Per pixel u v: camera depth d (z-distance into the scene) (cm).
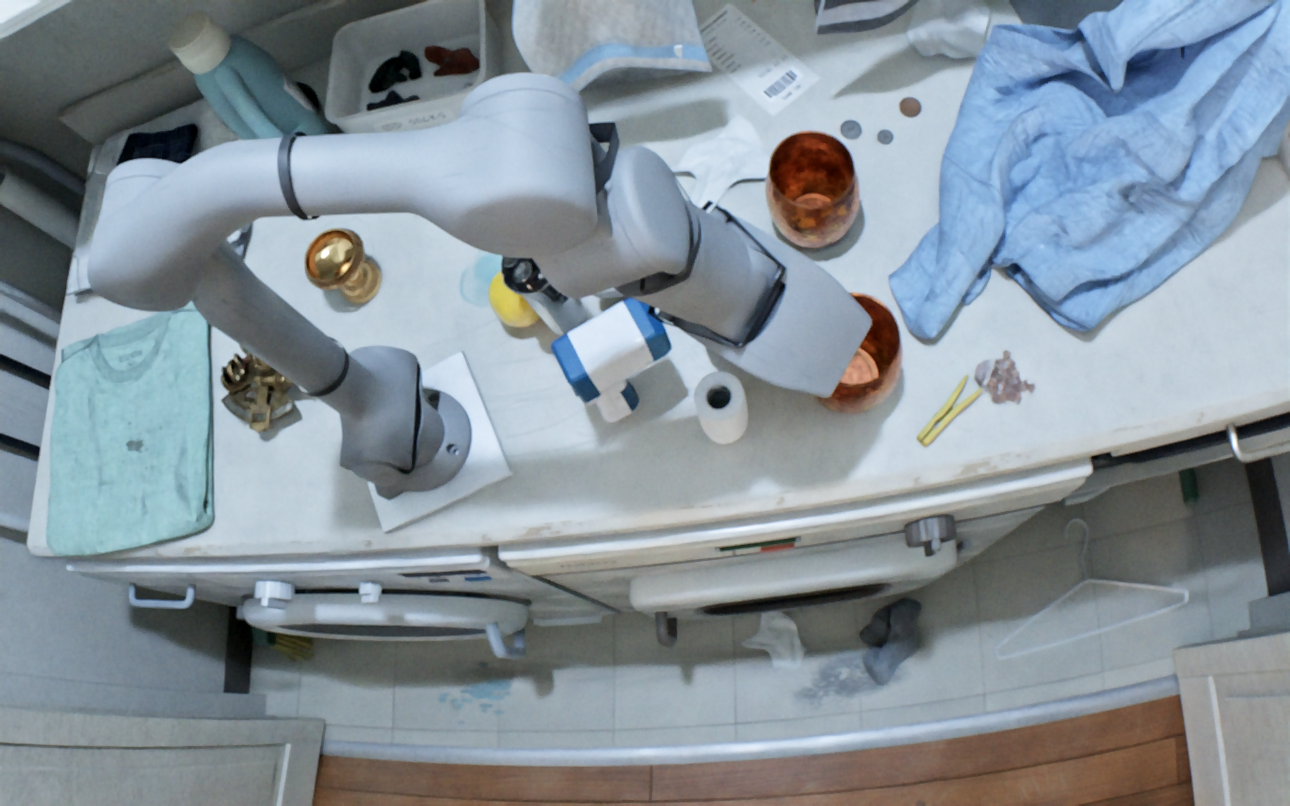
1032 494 55.7
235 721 143.7
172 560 105.0
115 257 46.7
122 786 119.3
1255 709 55.3
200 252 45.8
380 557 89.7
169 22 115.8
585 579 96.6
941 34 67.0
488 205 36.8
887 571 75.7
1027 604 101.4
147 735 125.0
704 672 131.8
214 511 97.7
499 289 79.7
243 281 55.4
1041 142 54.6
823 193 70.6
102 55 122.9
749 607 105.6
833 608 122.7
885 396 57.3
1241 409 40.2
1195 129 39.6
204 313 57.0
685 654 135.2
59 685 132.3
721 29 83.8
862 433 61.5
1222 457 63.0
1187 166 42.1
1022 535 106.2
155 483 102.2
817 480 62.4
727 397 66.5
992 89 58.1
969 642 105.5
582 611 135.0
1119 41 42.3
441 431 81.2
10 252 150.1
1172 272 46.8
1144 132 42.5
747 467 66.6
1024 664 97.9
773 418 66.8
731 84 80.9
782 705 121.1
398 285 95.9
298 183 41.0
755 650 128.0
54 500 109.5
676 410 72.5
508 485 79.3
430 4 100.1
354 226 102.9
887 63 70.8
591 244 40.6
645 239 38.7
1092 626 92.4
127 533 101.6
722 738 124.8
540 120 36.8
